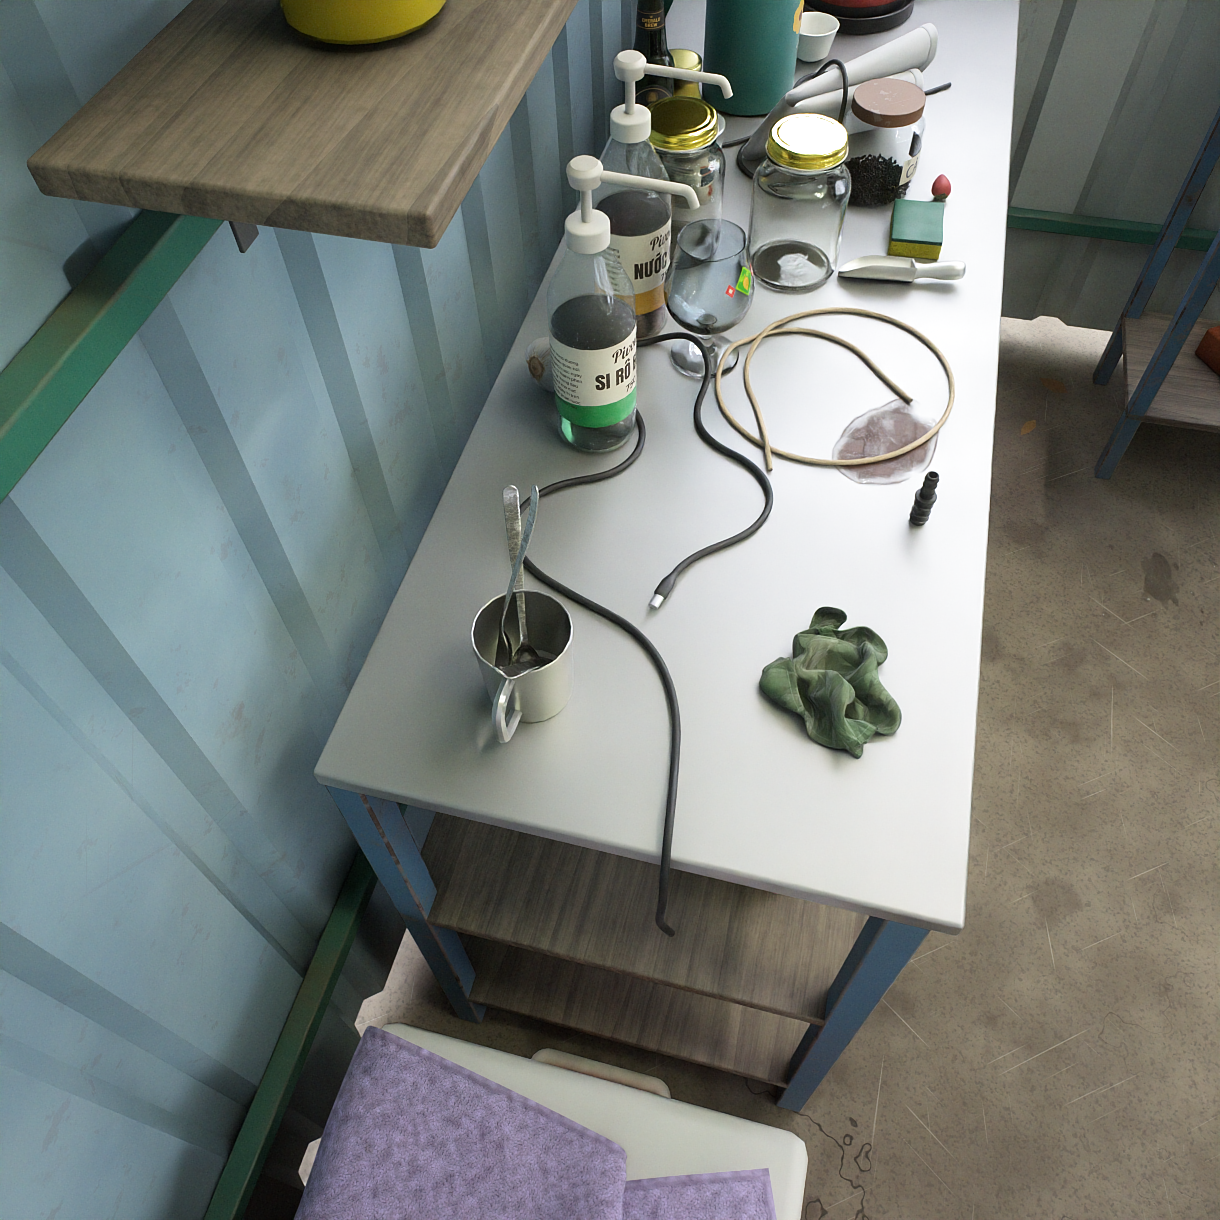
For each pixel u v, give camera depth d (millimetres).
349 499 1036
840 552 937
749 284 998
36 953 702
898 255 1186
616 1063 1434
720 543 938
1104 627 1832
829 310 1129
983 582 913
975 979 1485
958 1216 1315
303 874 1104
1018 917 1535
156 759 829
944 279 1145
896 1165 1351
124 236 637
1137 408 1881
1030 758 1687
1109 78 1816
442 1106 931
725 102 1362
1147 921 1526
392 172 500
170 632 776
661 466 1006
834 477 990
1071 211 2025
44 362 570
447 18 590
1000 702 1750
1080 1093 1394
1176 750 1687
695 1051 1309
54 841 691
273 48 576
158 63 570
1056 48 1807
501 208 1308
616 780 810
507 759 824
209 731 858
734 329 1121
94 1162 814
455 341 1240
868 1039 1442
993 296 1140
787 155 1035
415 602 918
